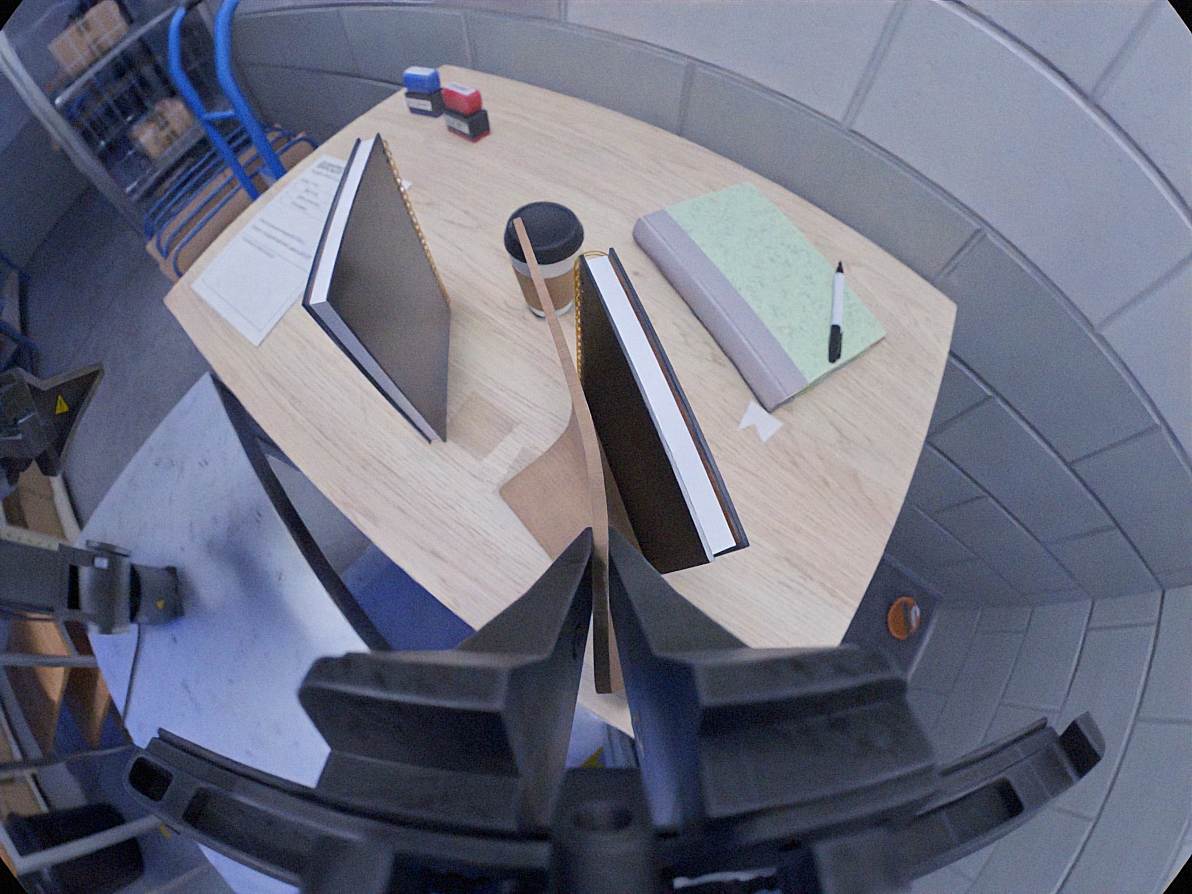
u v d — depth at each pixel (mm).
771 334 390
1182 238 164
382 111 564
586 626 105
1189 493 292
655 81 485
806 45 334
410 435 390
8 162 1114
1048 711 559
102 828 627
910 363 429
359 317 221
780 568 360
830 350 378
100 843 290
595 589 114
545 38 497
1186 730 205
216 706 295
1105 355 332
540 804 62
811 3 287
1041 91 202
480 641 71
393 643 915
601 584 115
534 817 55
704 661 51
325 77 805
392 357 270
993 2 168
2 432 95
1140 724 313
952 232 402
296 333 424
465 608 345
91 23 419
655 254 435
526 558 359
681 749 52
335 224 207
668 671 59
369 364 253
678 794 51
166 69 1177
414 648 914
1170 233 174
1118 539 465
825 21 297
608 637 108
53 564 183
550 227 337
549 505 368
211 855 234
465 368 412
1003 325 436
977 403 562
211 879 762
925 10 222
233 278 451
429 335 354
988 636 900
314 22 628
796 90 390
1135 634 433
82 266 1677
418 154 519
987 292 423
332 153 530
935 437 687
